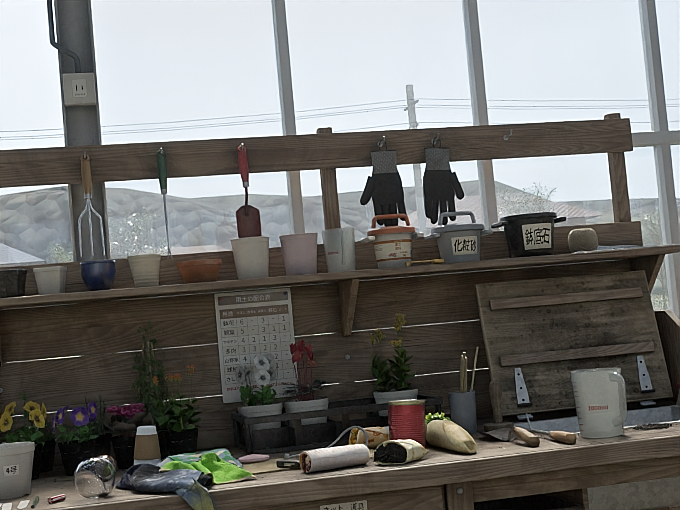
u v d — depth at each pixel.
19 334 3.009
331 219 3.235
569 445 2.493
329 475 2.352
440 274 3.271
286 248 3.044
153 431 2.654
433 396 2.995
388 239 3.089
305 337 3.173
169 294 3.017
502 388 3.072
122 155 3.105
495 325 3.125
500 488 2.491
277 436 2.971
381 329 3.222
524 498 2.847
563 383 3.109
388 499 2.415
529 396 3.079
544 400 3.084
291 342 3.160
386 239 3.091
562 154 3.384
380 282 3.231
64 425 3.016
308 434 2.989
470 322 3.280
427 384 3.239
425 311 3.253
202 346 3.110
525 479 2.505
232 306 3.132
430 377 3.242
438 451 2.593
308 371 3.168
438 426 2.621
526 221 3.162
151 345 2.990
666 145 3.640
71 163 3.074
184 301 3.108
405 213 3.237
